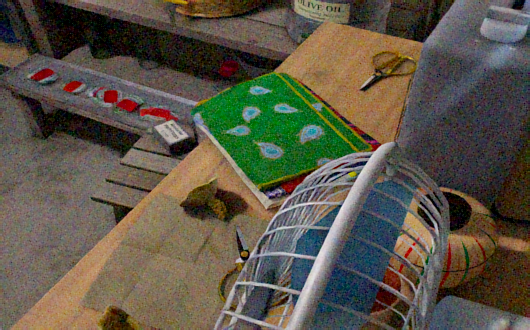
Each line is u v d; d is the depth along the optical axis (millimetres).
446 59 531
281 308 624
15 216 1831
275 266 346
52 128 2138
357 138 788
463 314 286
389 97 882
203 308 626
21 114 2203
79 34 2393
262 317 374
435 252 351
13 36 2281
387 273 586
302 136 788
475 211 578
